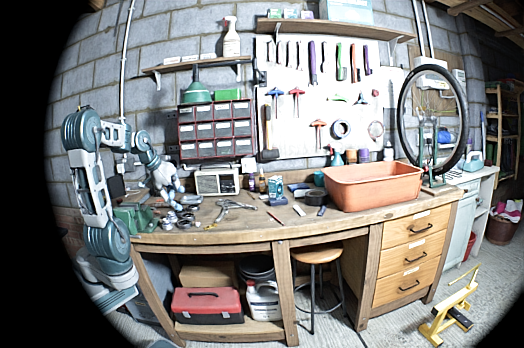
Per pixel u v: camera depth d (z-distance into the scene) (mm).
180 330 893
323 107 1481
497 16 1202
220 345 1002
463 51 1732
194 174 1258
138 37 1172
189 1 1224
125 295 434
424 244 1132
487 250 1667
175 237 813
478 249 1614
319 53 1432
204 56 1231
